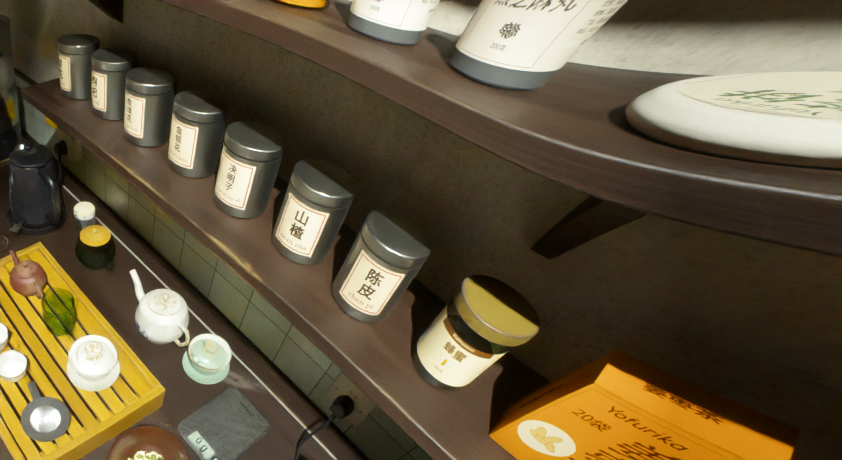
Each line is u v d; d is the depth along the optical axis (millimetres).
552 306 425
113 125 807
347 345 490
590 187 233
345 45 333
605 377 318
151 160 729
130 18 833
